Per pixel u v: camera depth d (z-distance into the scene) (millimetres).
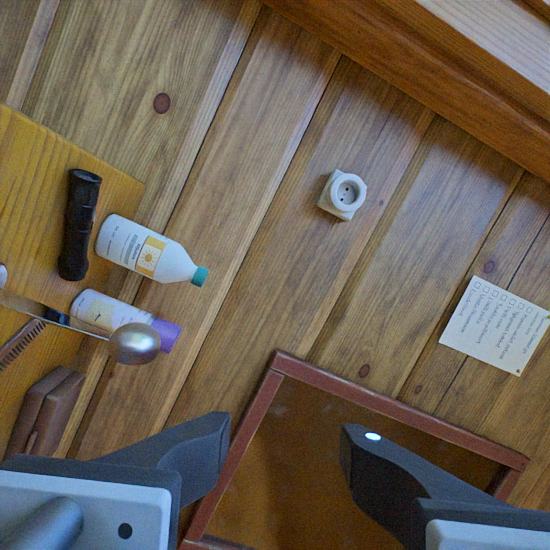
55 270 299
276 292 486
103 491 52
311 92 440
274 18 419
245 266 480
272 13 417
